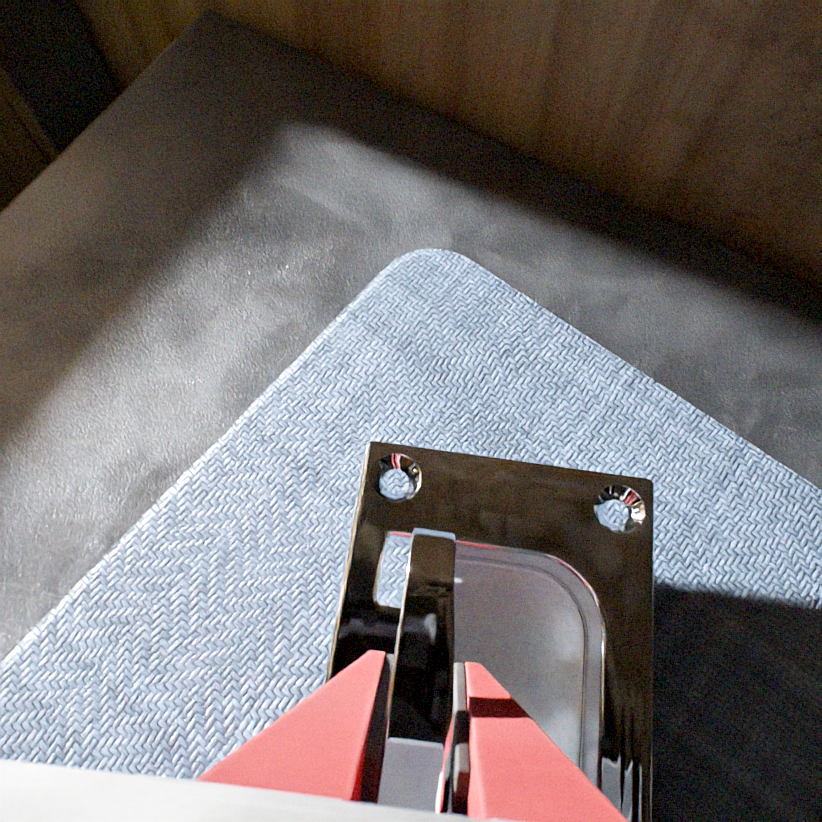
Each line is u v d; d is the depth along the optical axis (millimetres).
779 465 165
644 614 137
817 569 156
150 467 163
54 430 166
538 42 182
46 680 144
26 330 176
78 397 169
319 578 153
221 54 212
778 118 166
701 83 169
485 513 144
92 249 185
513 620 148
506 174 198
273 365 174
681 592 154
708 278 187
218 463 162
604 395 171
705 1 153
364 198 194
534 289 184
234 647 147
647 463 165
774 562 157
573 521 144
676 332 180
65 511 159
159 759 139
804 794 139
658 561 156
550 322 178
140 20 264
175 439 166
